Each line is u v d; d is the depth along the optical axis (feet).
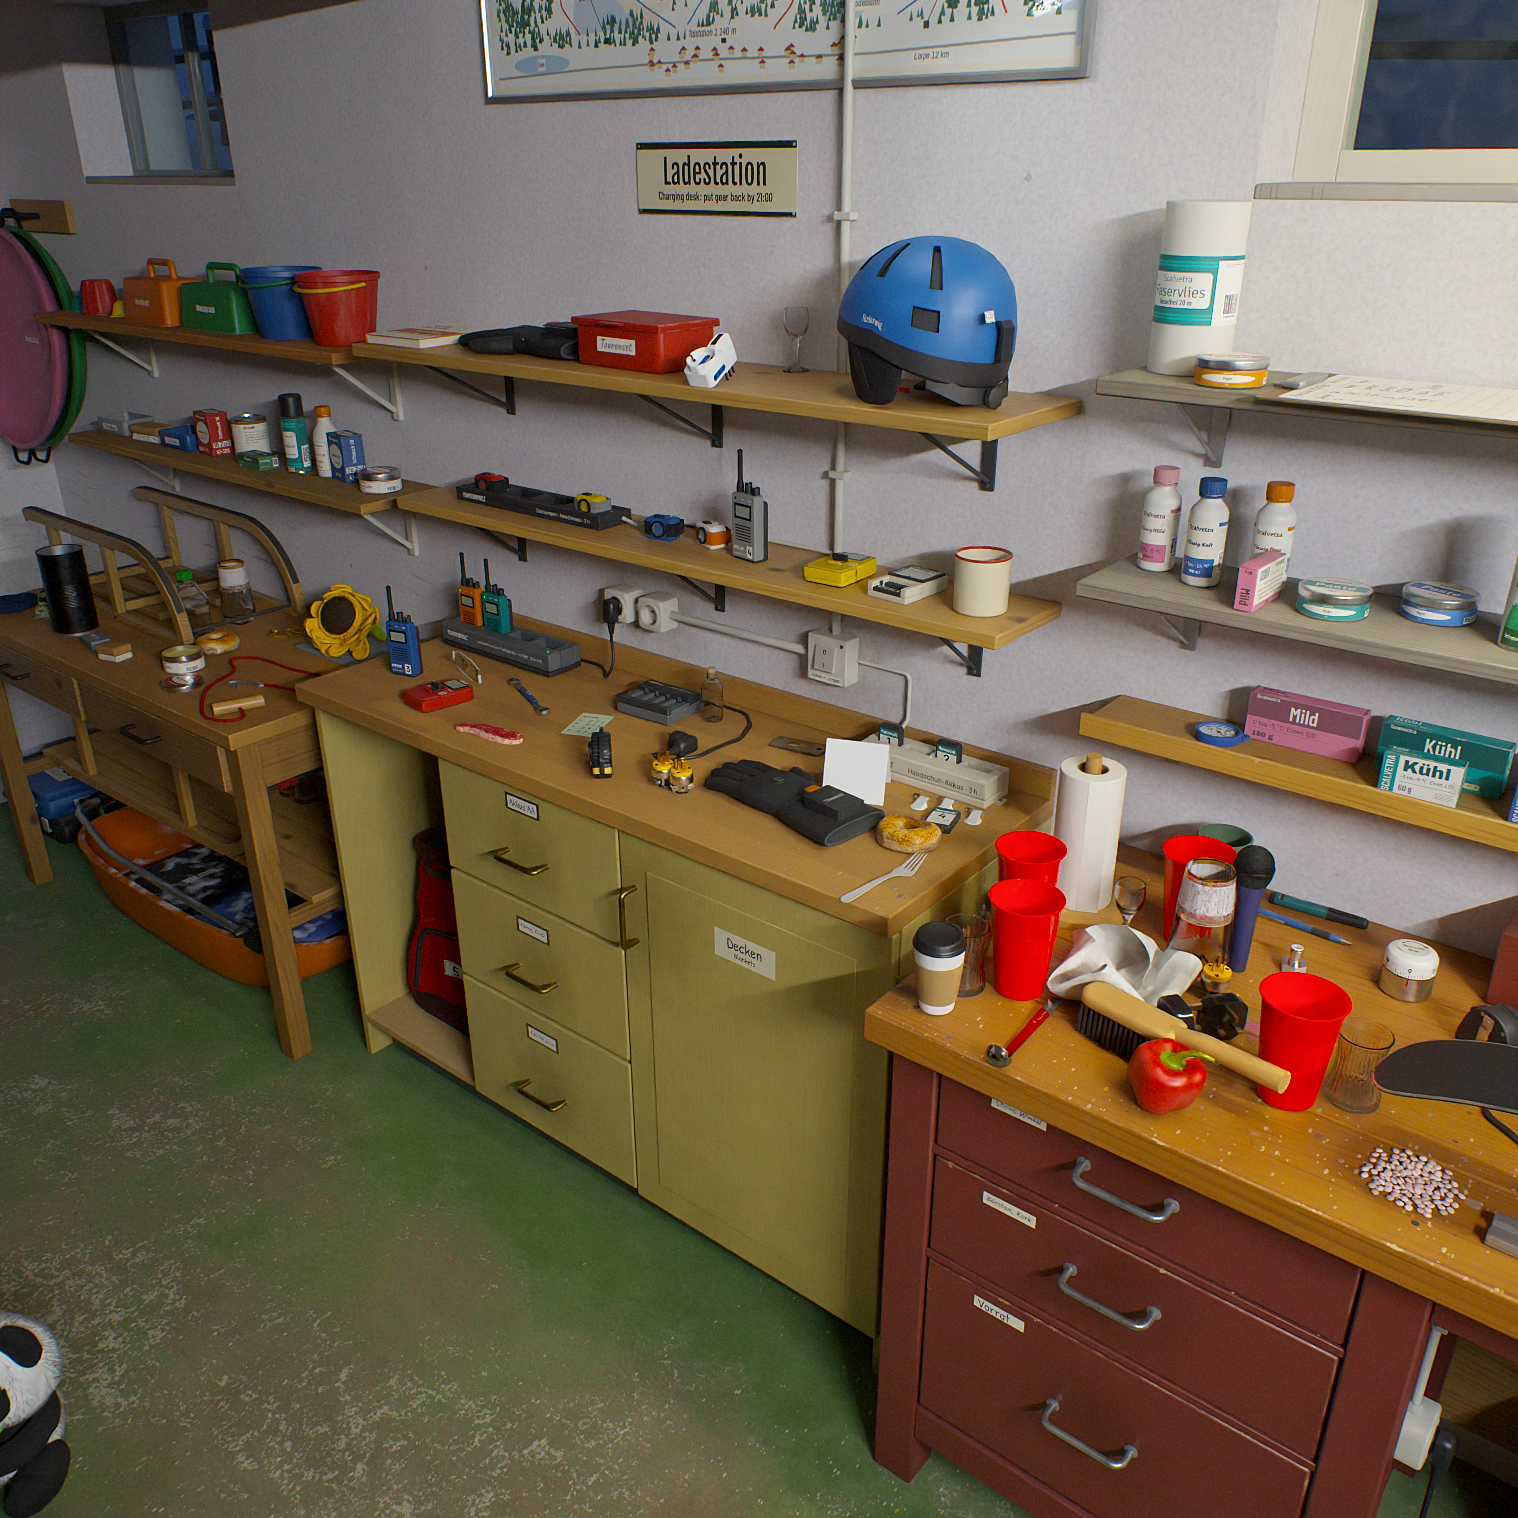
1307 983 4.863
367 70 8.432
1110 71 5.561
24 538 13.130
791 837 6.525
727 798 6.927
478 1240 8.076
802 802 6.618
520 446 8.683
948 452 6.169
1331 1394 4.832
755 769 7.011
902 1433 6.462
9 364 12.211
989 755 7.030
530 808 7.355
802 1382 7.126
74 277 11.681
